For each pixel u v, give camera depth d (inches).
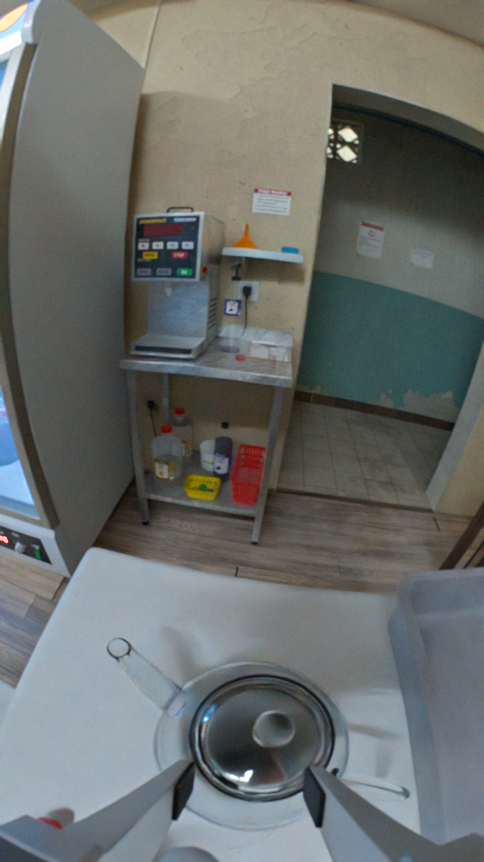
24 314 26.25
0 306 22.62
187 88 28.58
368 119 54.22
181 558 54.82
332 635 10.81
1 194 16.63
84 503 46.94
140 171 39.11
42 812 4.21
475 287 78.54
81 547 47.03
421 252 77.15
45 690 7.74
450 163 56.23
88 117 20.47
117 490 59.30
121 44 20.37
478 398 55.08
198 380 60.84
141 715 7.82
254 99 29.61
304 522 64.69
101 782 5.67
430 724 5.89
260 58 23.61
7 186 16.75
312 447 88.56
